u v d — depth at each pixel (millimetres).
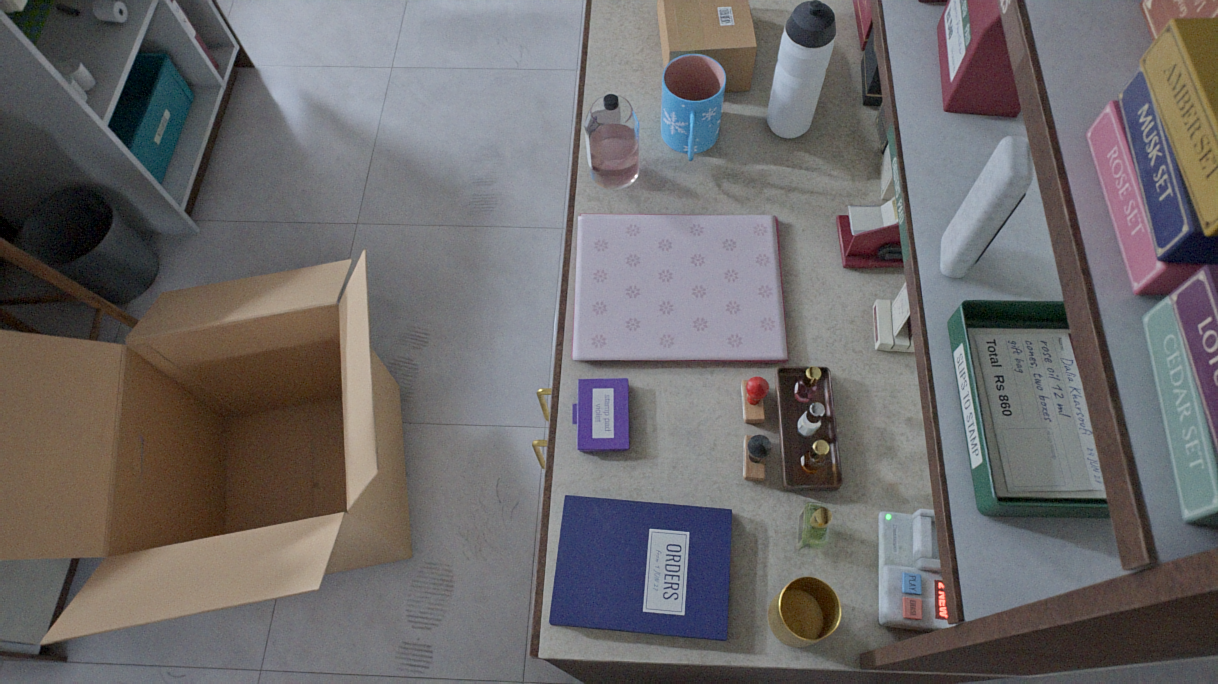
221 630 1839
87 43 2021
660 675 1258
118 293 2163
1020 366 727
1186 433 413
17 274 2256
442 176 2379
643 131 1305
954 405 725
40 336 1548
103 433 1543
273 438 2027
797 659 961
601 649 969
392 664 1804
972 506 686
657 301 1157
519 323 2167
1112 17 561
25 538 1393
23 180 2091
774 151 1284
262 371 1867
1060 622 496
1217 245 421
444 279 2228
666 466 1065
